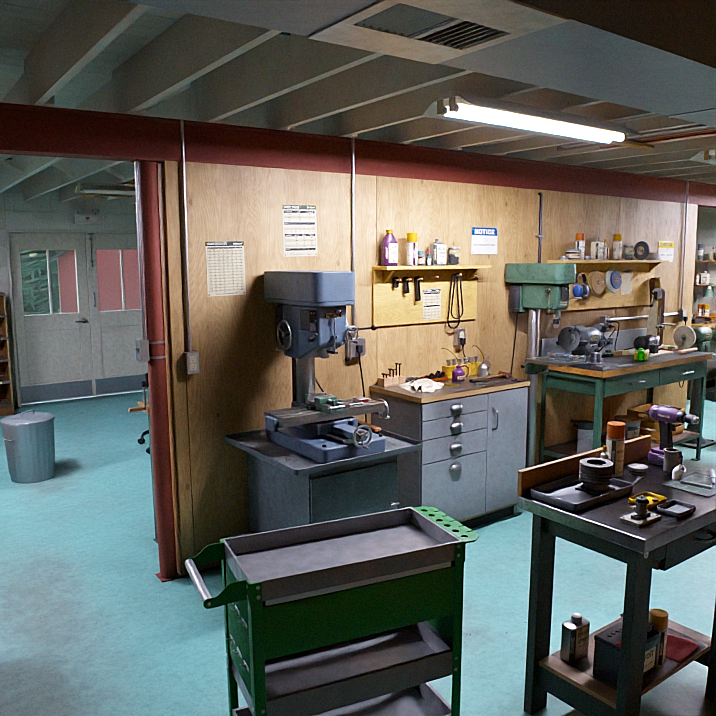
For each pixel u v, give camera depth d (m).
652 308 5.571
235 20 1.344
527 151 4.859
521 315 4.958
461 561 2.199
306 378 3.606
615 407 5.779
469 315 4.627
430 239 4.379
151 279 3.392
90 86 3.586
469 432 4.099
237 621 2.104
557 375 5.036
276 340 3.716
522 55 1.591
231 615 2.175
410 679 2.184
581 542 2.288
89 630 3.110
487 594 3.452
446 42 1.509
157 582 3.593
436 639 2.369
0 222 7.574
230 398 3.697
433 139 4.457
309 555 2.226
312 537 2.348
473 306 4.639
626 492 2.391
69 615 3.241
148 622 3.188
